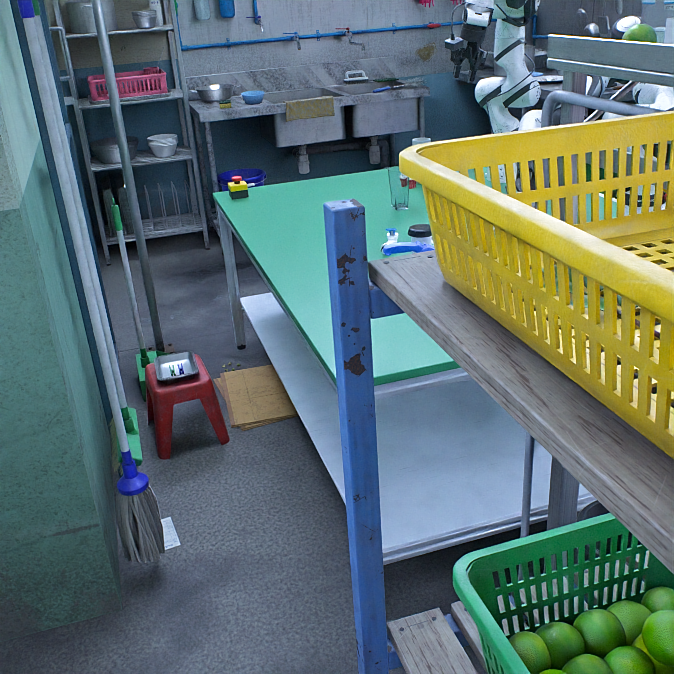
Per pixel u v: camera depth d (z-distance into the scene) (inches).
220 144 192.23
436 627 28.84
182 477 99.33
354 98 173.87
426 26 194.53
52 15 169.49
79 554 74.36
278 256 91.86
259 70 186.41
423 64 199.73
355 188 118.98
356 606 27.81
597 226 22.44
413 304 19.65
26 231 61.61
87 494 71.97
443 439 87.12
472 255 17.75
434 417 91.55
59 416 67.95
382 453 85.38
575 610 29.16
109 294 161.79
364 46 177.98
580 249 12.43
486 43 202.64
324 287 81.64
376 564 26.57
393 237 90.87
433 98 204.45
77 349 85.91
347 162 204.34
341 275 21.66
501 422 89.56
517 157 21.08
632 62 34.44
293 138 174.97
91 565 75.29
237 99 181.07
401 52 196.69
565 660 25.56
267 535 87.78
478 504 76.13
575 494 51.40
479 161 20.78
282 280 84.38
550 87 165.89
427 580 79.59
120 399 84.00
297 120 173.58
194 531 89.27
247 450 104.10
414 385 64.78
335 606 77.14
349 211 20.95
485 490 78.10
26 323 63.71
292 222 104.44
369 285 22.46
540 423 14.22
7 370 64.82
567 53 39.04
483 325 18.10
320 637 73.61
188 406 116.14
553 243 13.19
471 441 86.38
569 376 15.27
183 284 164.30
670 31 35.22
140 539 78.78
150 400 111.36
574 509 51.97
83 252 67.33
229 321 144.54
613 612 26.86
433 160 20.28
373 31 191.16
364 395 23.55
